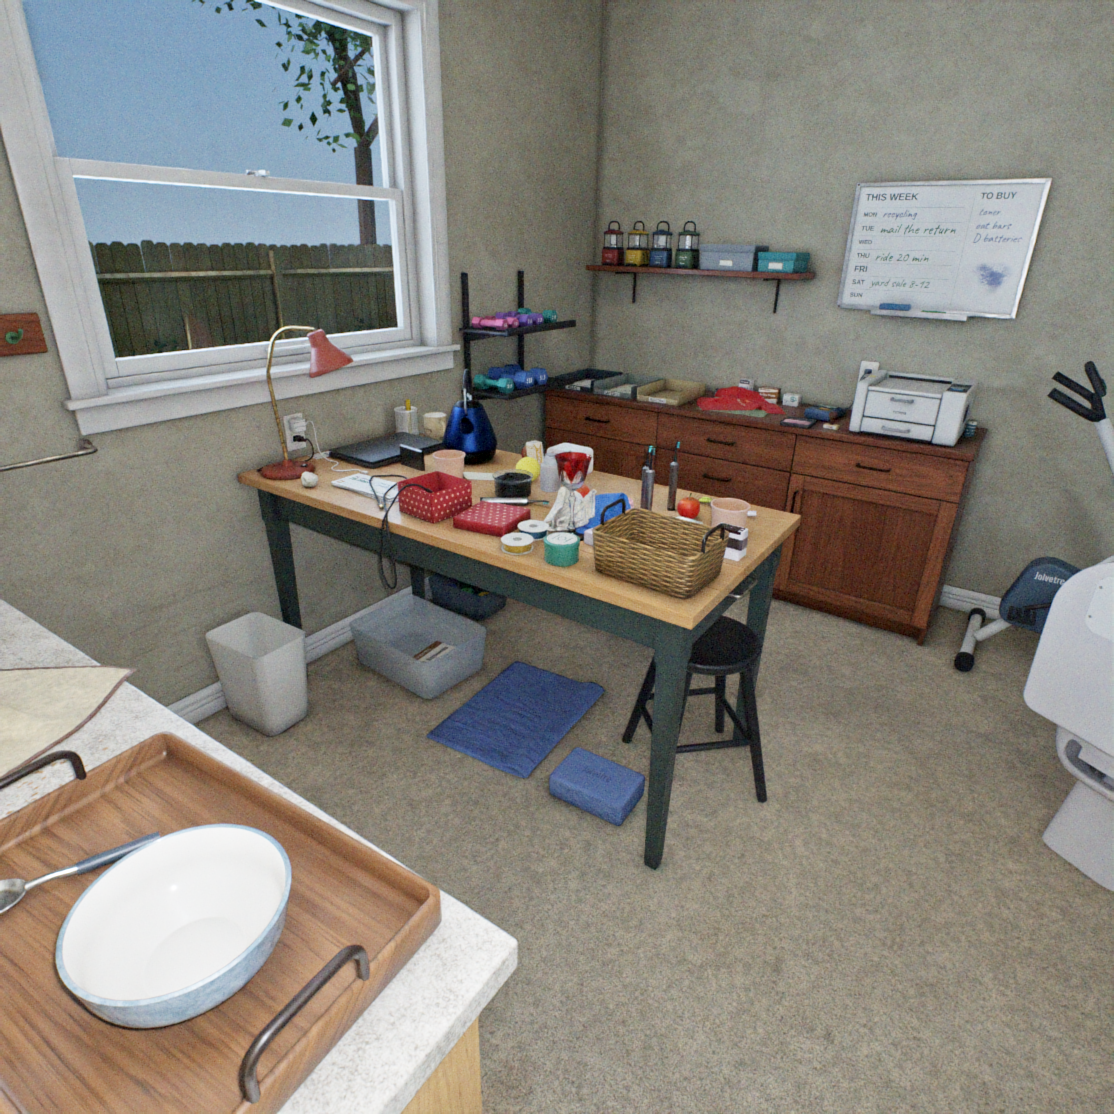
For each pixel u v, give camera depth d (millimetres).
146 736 775
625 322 3484
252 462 2186
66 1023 484
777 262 2810
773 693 2433
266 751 2108
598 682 2473
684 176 3097
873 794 1993
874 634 2818
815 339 3009
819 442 2689
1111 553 2661
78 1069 458
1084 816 1763
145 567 1988
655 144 3123
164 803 673
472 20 2479
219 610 2215
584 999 1437
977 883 1720
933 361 2787
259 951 478
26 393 1656
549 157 2996
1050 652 1612
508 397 2738
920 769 2092
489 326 2729
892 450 2551
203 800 677
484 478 2148
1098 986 1484
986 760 2135
